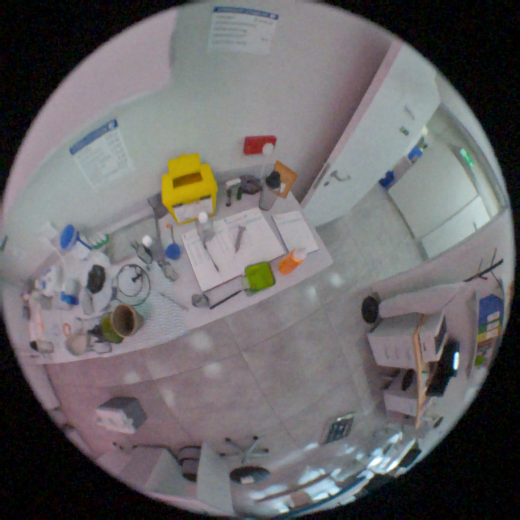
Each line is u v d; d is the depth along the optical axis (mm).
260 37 151
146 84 92
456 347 429
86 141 212
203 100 349
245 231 660
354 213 2151
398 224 2396
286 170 646
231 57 219
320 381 1252
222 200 718
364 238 2006
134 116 272
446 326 653
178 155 516
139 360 1053
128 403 713
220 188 743
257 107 449
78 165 253
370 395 1195
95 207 455
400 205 2459
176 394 1008
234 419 999
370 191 2533
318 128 635
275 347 1338
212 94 339
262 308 1453
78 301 416
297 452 840
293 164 863
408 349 850
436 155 1141
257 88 365
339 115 561
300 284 1597
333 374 1291
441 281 782
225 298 560
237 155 656
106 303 459
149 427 741
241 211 711
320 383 1243
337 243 1869
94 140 235
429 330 693
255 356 1282
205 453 634
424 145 2466
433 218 1760
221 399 1073
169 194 469
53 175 177
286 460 773
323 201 1094
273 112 491
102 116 189
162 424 811
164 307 514
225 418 991
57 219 313
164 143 434
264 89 376
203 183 505
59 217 318
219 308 552
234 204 720
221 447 812
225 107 408
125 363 996
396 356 972
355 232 2007
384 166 939
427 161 1408
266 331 1382
